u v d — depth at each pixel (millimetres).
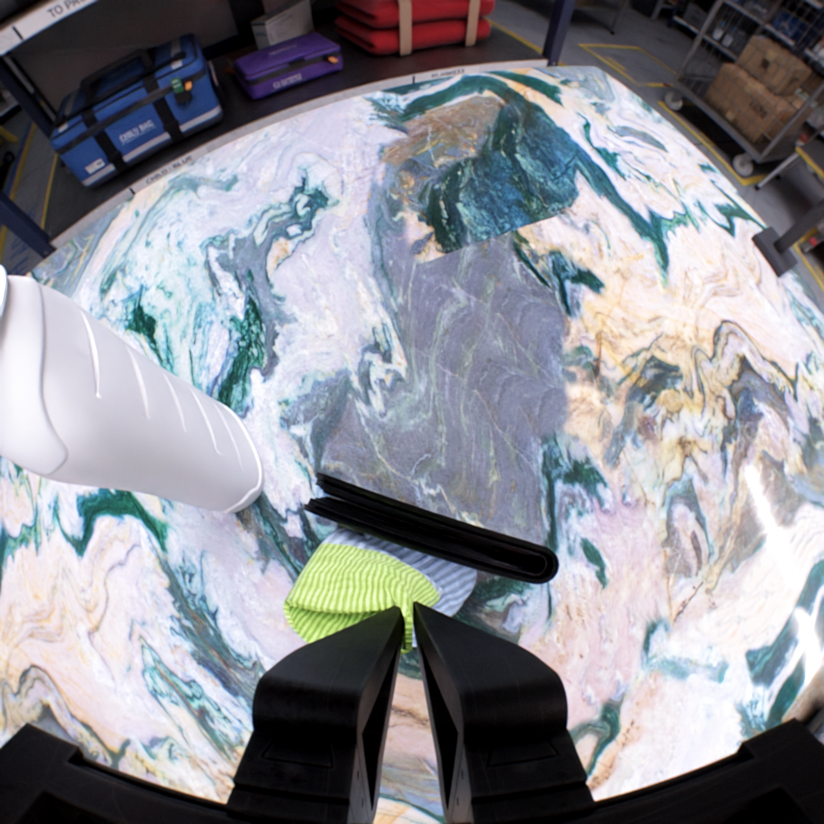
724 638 212
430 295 289
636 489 248
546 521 245
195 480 167
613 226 312
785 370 274
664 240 310
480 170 328
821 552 223
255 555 240
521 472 254
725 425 260
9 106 1715
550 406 265
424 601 137
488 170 328
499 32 819
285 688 56
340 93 700
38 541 235
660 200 326
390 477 254
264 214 315
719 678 202
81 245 321
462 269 295
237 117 682
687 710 197
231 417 247
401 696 214
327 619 141
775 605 215
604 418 263
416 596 132
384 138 343
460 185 322
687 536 237
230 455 206
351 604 126
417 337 279
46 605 220
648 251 305
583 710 205
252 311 287
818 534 228
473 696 55
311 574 141
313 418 264
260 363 276
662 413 263
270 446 259
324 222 310
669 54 1822
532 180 325
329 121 355
